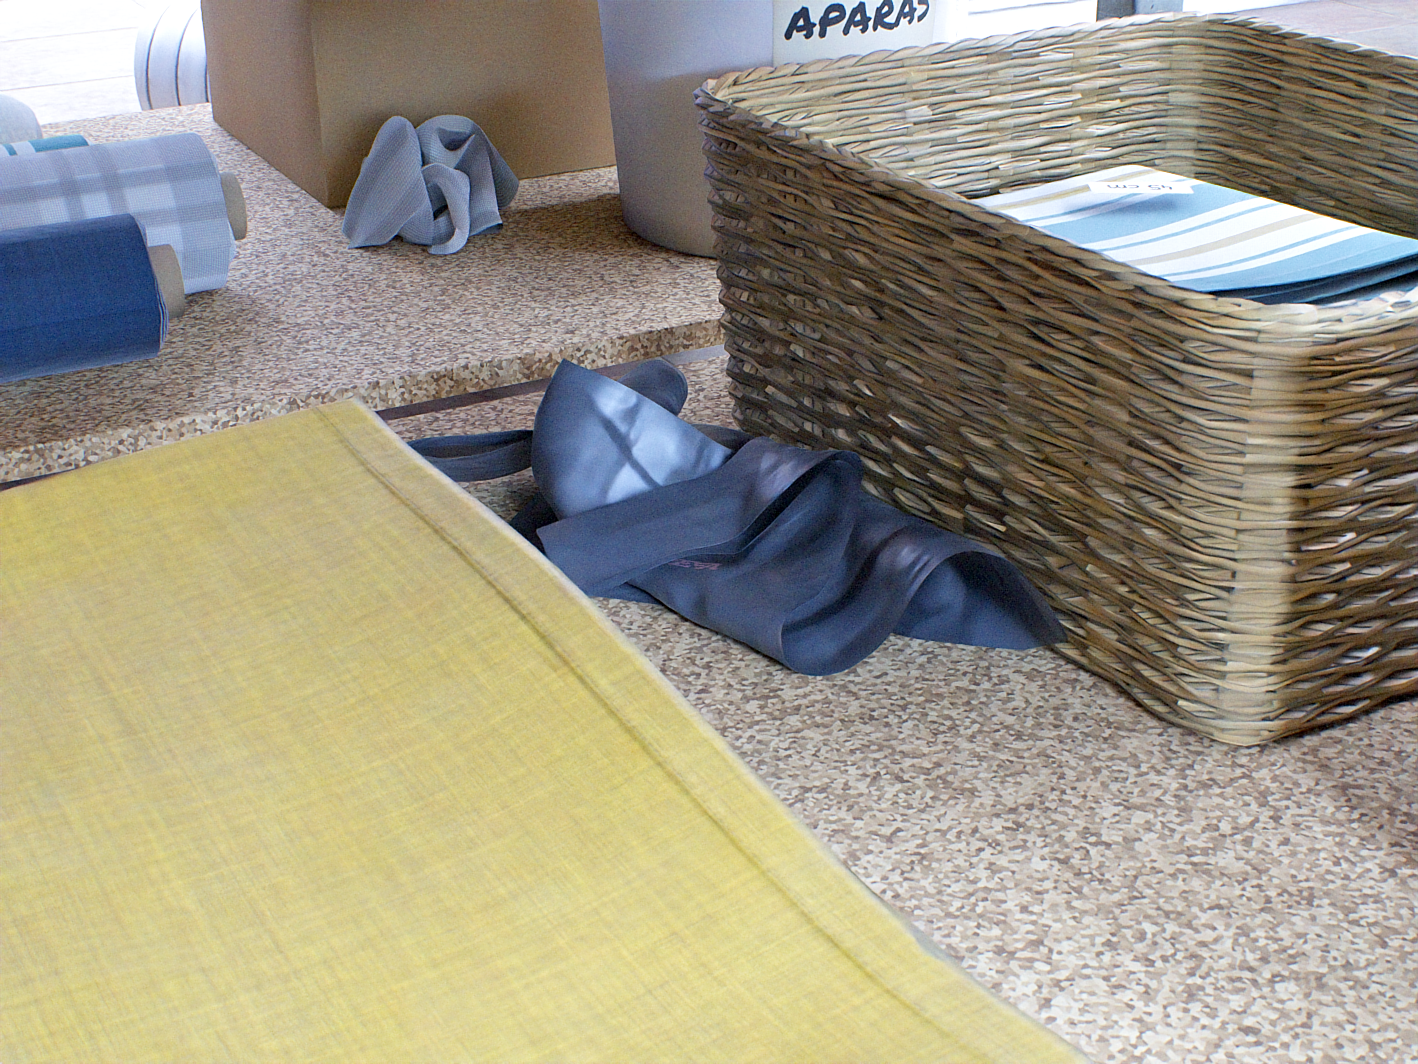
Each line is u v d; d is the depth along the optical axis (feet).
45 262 3.912
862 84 3.692
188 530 2.401
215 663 2.162
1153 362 2.611
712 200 3.497
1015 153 3.898
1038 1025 1.595
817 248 3.246
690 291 4.479
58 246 3.937
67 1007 1.681
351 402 2.631
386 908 1.796
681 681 2.951
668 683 2.008
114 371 4.088
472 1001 1.690
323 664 2.140
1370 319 2.470
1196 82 4.007
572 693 2.022
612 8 4.585
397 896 1.809
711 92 3.475
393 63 5.010
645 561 3.146
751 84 3.580
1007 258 2.815
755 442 3.324
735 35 4.402
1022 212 3.526
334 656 2.150
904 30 4.487
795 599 2.992
